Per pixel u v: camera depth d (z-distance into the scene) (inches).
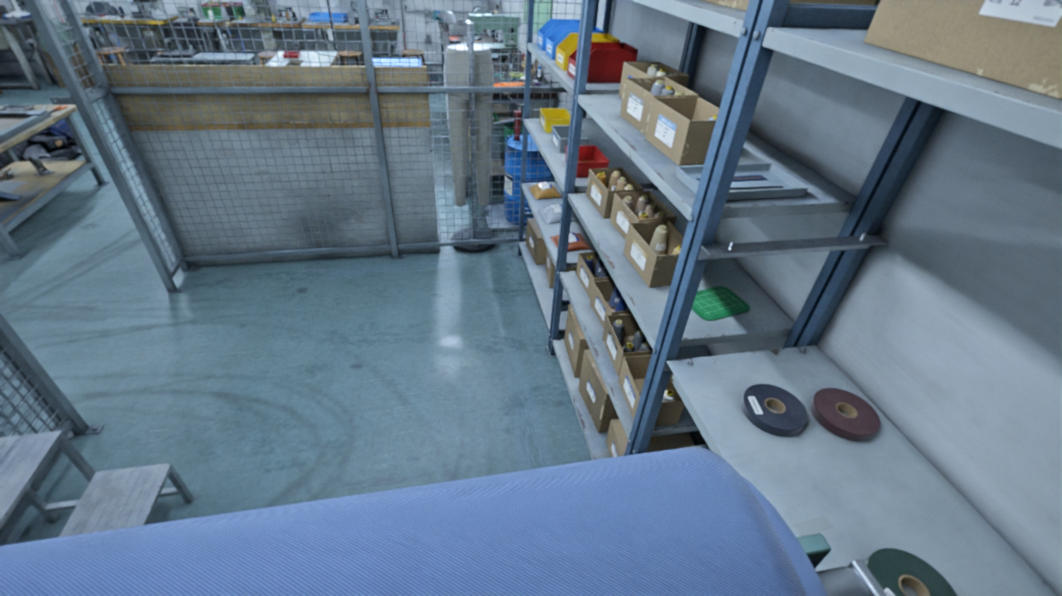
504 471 80.99
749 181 47.93
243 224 119.84
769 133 58.48
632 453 60.98
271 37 251.20
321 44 270.81
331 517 9.49
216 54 234.19
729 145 36.55
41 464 59.00
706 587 8.71
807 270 54.16
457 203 133.09
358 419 88.10
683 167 48.06
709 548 9.16
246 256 122.81
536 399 93.75
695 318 55.81
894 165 41.33
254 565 8.53
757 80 33.83
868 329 47.00
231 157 110.05
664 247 64.43
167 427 84.91
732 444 41.94
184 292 115.19
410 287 120.81
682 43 76.27
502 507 9.74
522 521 9.44
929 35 24.26
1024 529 35.36
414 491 10.51
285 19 250.47
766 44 31.94
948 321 39.53
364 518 9.43
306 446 83.11
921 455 41.91
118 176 97.50
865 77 24.99
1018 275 34.52
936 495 38.89
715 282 61.88
